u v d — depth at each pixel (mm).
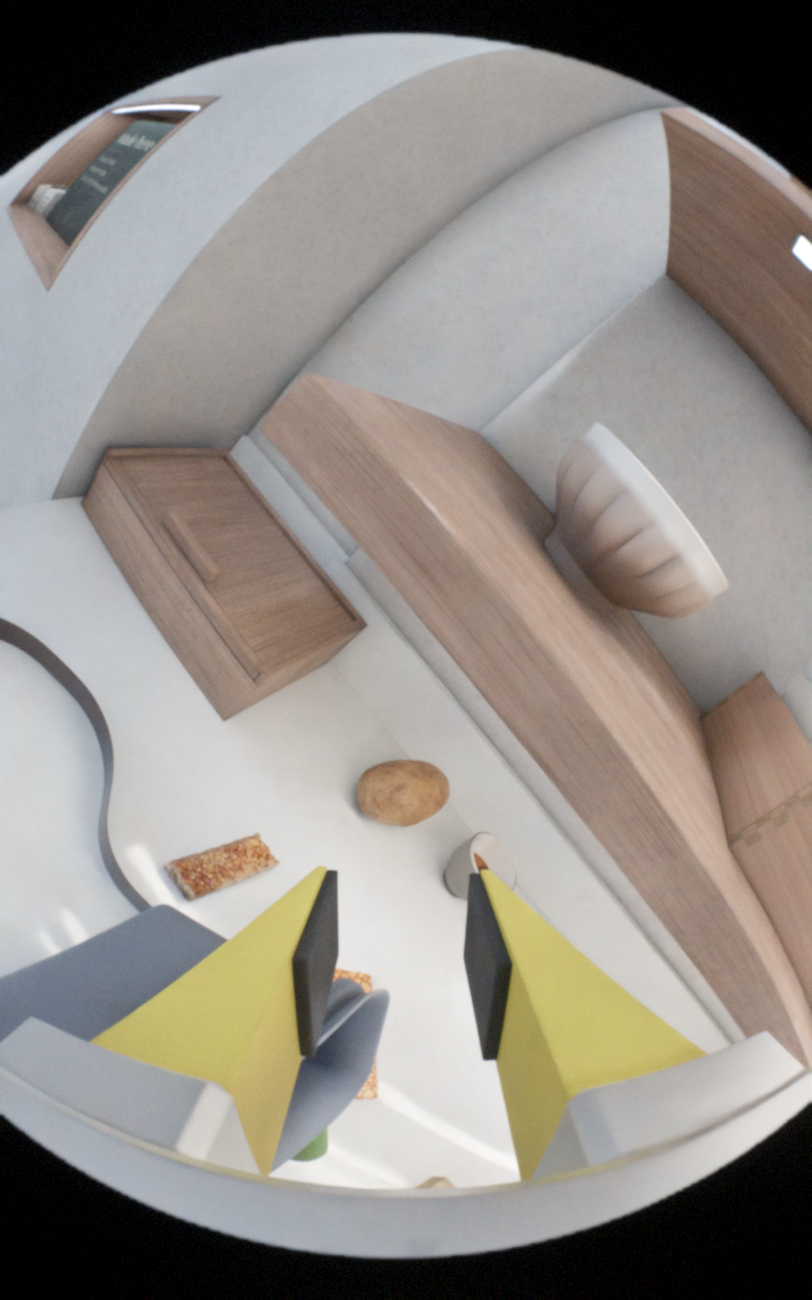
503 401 518
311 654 497
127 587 477
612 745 225
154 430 502
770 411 391
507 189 432
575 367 461
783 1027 211
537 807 586
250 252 362
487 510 302
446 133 311
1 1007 141
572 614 295
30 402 447
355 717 611
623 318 425
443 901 519
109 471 458
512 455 512
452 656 246
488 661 239
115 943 221
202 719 455
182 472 527
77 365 404
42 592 396
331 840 474
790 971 253
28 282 419
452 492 271
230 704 461
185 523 458
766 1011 216
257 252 367
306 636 514
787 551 422
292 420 245
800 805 245
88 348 393
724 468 430
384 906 464
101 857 310
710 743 398
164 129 368
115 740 377
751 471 418
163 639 476
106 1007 174
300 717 548
